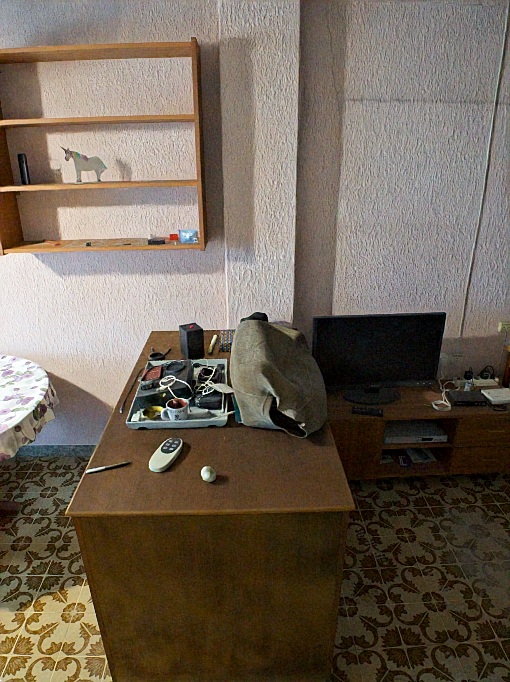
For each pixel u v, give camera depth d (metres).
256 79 2.109
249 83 2.114
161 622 1.460
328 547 1.348
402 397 2.658
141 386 1.768
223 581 1.392
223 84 2.113
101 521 1.287
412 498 2.619
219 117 2.276
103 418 2.928
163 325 2.696
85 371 2.797
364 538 2.350
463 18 2.124
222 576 1.383
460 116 2.298
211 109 2.260
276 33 2.036
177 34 2.127
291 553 1.353
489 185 2.434
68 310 2.644
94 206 2.425
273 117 2.175
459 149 2.360
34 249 2.256
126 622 1.457
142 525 1.296
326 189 2.425
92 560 1.346
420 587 2.066
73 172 2.355
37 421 2.128
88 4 2.064
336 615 1.467
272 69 2.094
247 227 2.374
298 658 1.552
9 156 2.310
